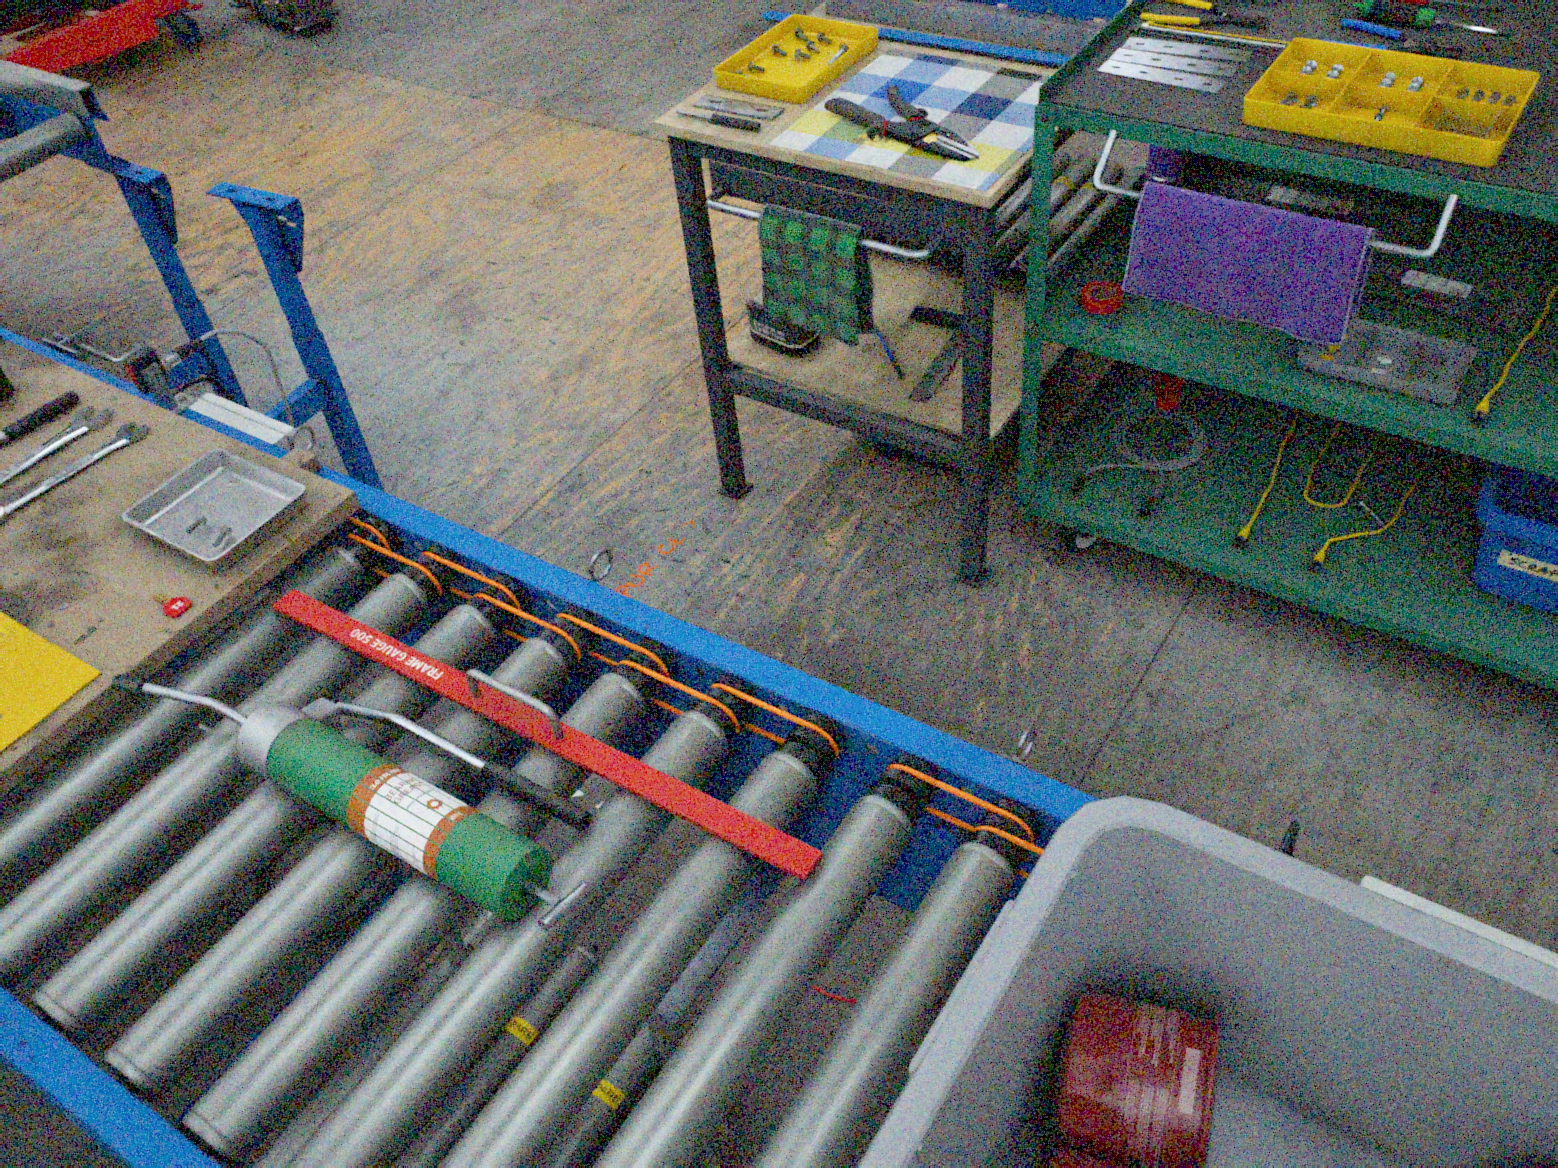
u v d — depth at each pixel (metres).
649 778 1.010
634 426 2.753
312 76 4.234
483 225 3.430
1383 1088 0.731
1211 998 0.770
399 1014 1.737
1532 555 1.898
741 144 1.977
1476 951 0.645
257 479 1.267
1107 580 2.314
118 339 3.181
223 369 2.538
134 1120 0.861
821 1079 0.837
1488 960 0.641
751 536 2.477
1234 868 0.697
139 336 3.183
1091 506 2.210
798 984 0.897
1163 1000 0.797
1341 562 2.067
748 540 2.470
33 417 1.367
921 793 1.001
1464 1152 0.723
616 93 3.941
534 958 0.927
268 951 0.948
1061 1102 0.728
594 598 1.174
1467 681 2.086
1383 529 2.104
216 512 1.245
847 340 1.996
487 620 1.172
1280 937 0.707
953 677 2.185
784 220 1.947
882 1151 0.601
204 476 1.280
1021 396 2.092
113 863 1.017
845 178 1.928
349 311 3.181
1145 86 1.758
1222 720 2.073
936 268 2.531
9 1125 1.765
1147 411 2.370
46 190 3.805
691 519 2.527
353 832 1.006
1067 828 0.716
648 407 2.797
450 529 1.260
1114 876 0.742
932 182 1.833
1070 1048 0.734
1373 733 2.030
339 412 2.426
